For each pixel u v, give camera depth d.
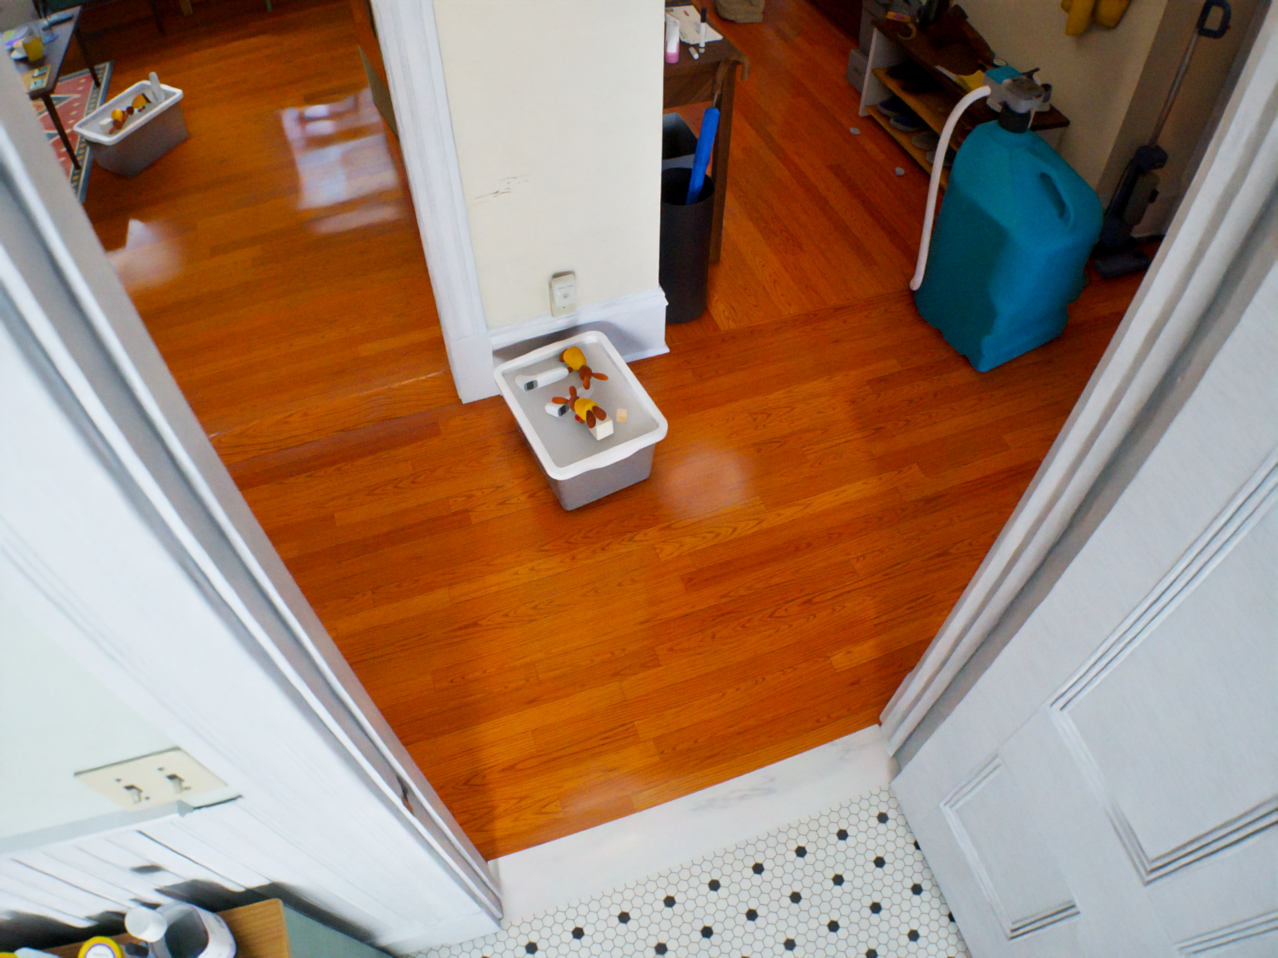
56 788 0.728
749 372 2.744
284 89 3.909
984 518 2.404
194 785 0.795
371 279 3.037
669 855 1.872
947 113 3.266
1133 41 2.492
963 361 2.771
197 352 2.840
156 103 3.523
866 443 2.570
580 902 1.816
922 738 1.826
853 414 2.638
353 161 3.496
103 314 0.431
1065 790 1.248
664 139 3.002
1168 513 0.920
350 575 2.318
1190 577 0.917
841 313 2.905
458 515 2.433
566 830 1.914
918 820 1.831
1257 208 0.725
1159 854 1.058
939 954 1.718
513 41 1.852
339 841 1.014
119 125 3.338
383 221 3.239
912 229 3.184
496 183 2.136
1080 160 2.932
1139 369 0.968
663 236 2.600
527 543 2.376
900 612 2.233
